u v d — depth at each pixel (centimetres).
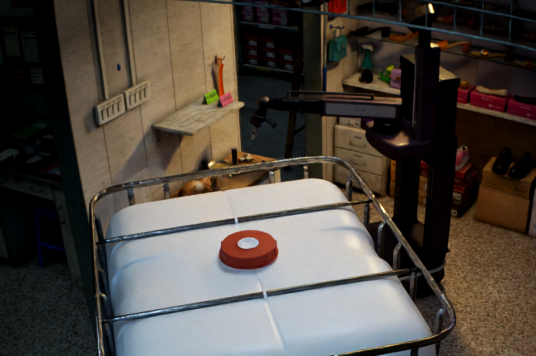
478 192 484.6
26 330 420.3
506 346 396.6
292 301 236.2
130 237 267.8
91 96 306.6
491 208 485.5
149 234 269.0
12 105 470.8
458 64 470.7
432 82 349.8
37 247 462.9
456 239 479.2
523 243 474.6
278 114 644.9
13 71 448.5
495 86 466.1
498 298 429.5
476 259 461.0
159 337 224.5
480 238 479.7
